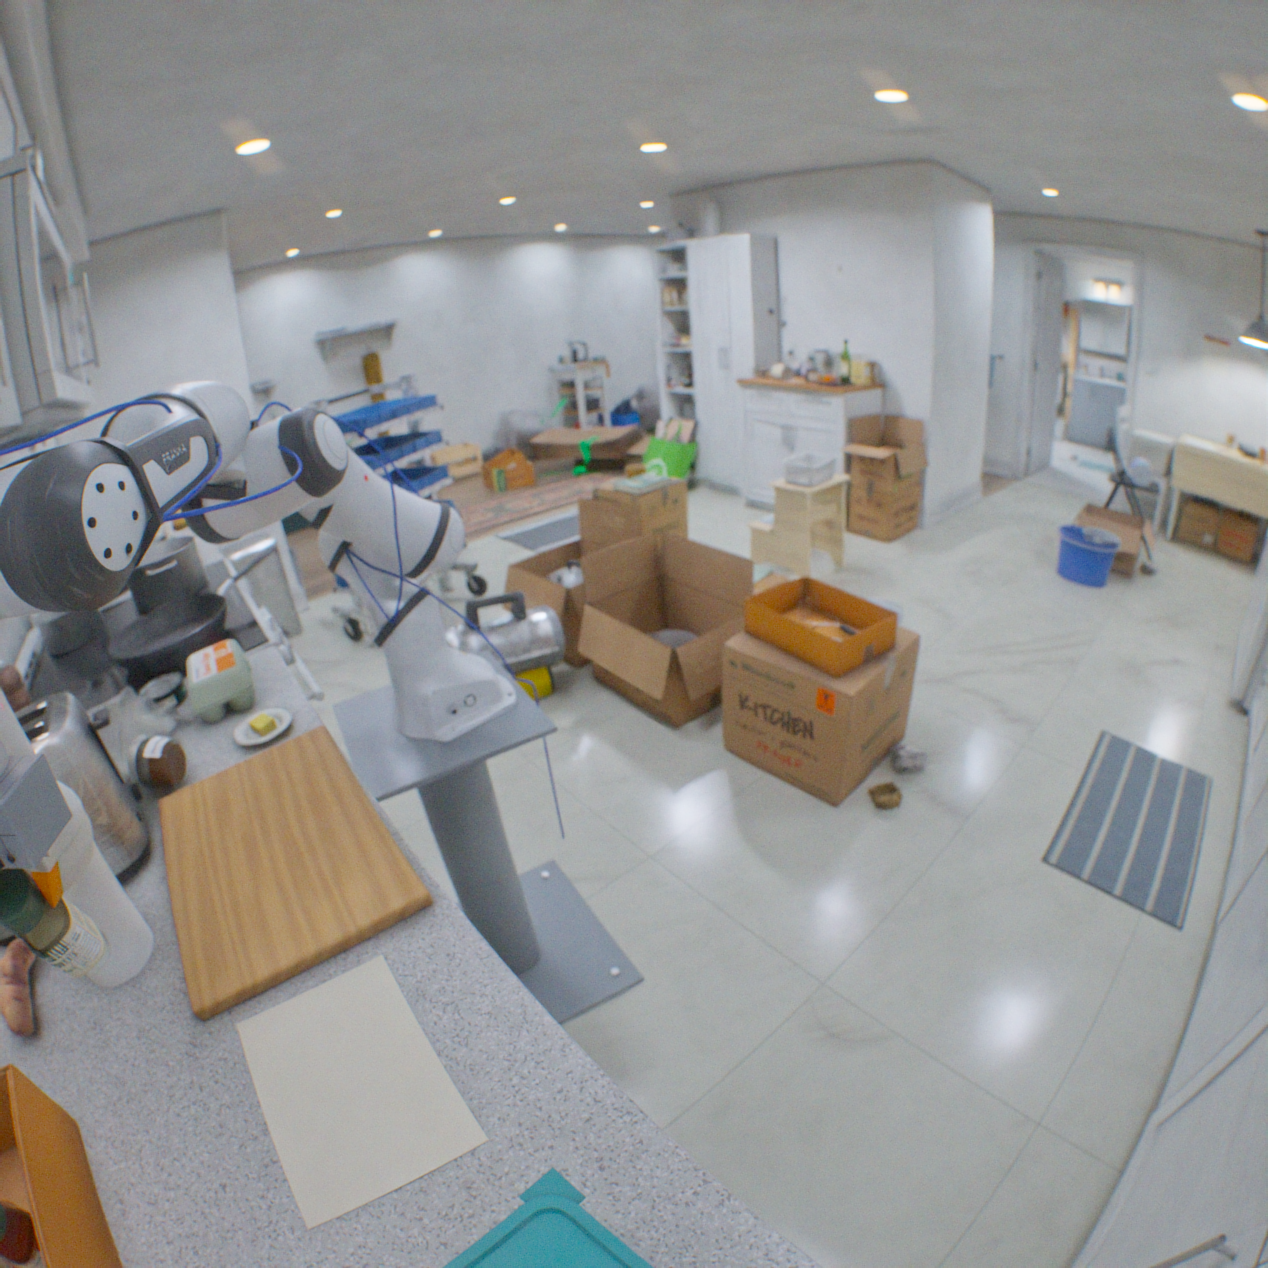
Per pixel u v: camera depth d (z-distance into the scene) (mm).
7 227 487
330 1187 323
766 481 4218
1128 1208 634
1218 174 1632
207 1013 431
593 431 5714
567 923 1592
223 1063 399
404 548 900
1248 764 1593
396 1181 333
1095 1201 788
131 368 2384
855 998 1339
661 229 6189
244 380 2826
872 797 1883
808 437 3814
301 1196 313
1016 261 4135
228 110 1300
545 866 1769
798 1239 880
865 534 3832
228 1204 296
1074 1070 1058
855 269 3494
